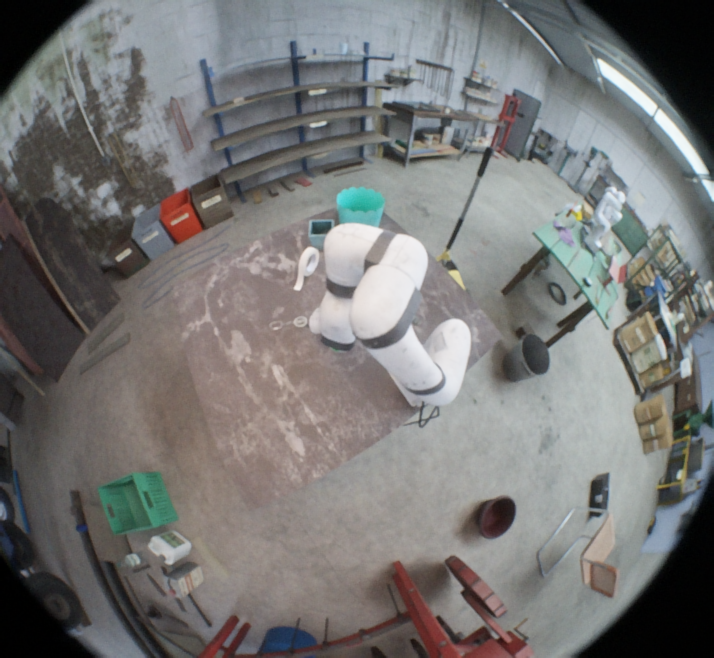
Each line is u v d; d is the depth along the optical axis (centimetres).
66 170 83.0
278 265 83.5
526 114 246.1
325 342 50.0
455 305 75.1
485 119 243.1
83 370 140.5
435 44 141.5
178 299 78.1
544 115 301.7
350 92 193.3
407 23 110.0
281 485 51.4
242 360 67.2
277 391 63.1
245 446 55.9
